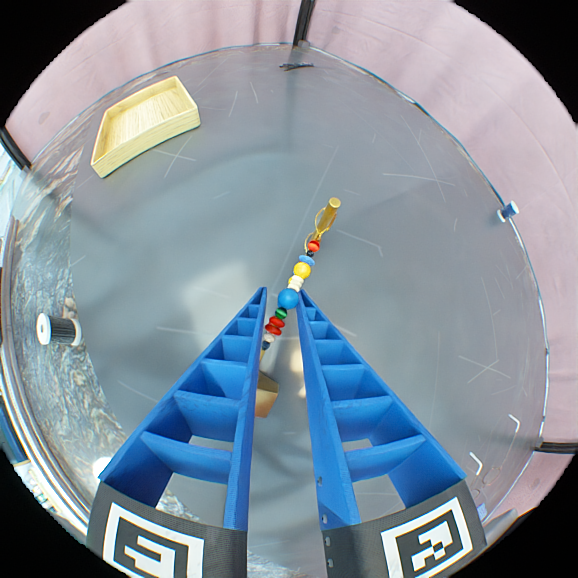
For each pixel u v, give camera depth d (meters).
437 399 0.144
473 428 0.140
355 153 0.196
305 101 0.216
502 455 0.129
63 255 0.130
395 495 0.116
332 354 0.069
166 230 0.150
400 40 0.160
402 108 0.262
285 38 0.326
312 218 0.167
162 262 0.144
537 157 0.104
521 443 0.135
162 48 0.187
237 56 0.270
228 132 0.183
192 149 0.173
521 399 0.157
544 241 0.173
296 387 0.136
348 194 0.178
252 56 0.273
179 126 0.165
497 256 0.201
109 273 0.135
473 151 0.248
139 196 0.154
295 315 0.147
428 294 0.166
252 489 0.110
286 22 0.247
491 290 0.183
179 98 0.195
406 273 0.167
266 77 0.233
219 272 0.148
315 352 0.061
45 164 0.149
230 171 0.170
